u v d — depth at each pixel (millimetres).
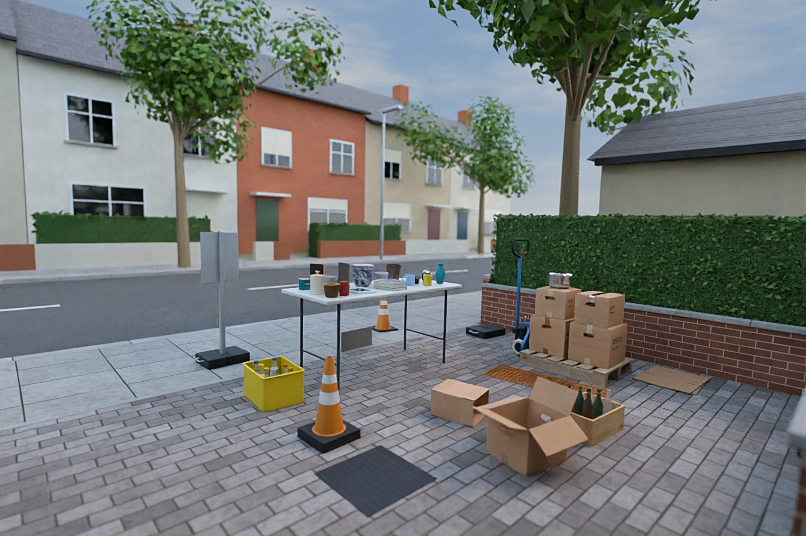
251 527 1849
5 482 2118
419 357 4271
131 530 1814
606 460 2457
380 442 2597
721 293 3962
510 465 2358
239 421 2823
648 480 2271
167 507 1966
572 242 4963
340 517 1930
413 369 3915
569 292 3972
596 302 3723
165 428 2704
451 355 4361
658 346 4236
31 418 2790
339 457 2422
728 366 3836
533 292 5181
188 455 2401
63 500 1995
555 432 2291
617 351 3777
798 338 3490
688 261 4157
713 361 3915
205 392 3278
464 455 2473
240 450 2470
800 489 1106
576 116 5890
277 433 2676
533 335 4156
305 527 1859
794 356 3513
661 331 4210
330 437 2518
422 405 3145
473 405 2805
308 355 4250
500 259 5701
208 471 2256
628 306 4408
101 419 2805
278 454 2435
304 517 1924
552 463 2379
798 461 2501
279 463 2344
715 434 2804
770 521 1973
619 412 2793
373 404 3140
